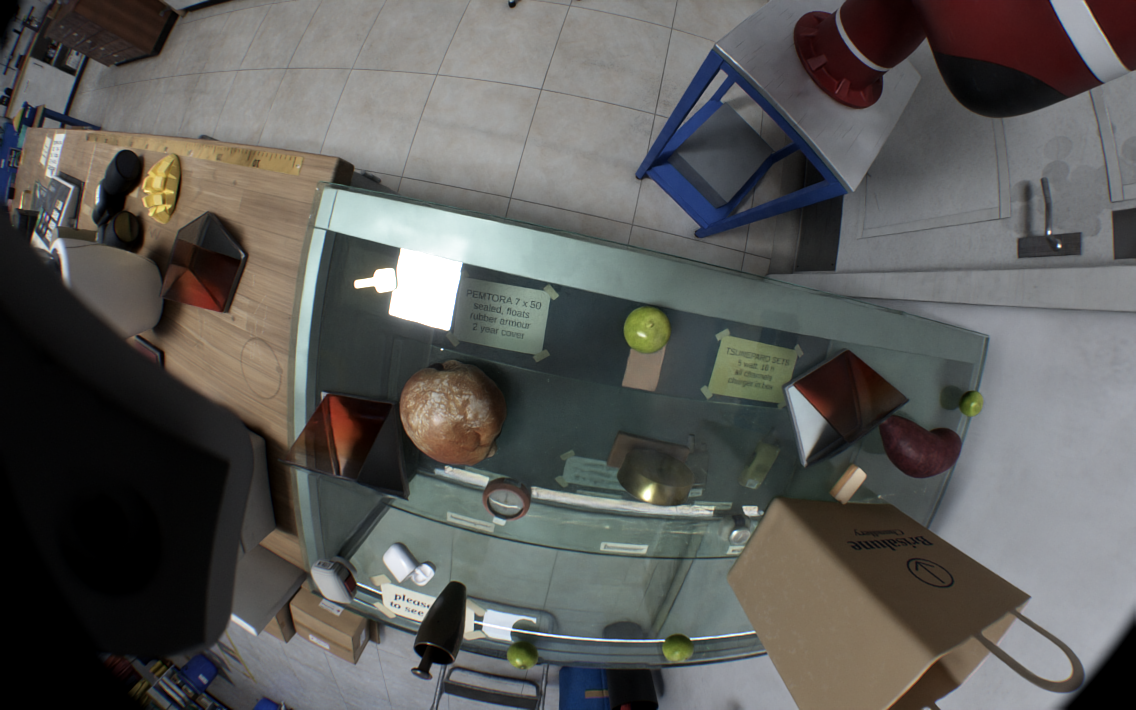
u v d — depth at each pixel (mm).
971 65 195
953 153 623
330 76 1226
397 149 1247
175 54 1110
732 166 1085
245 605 196
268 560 294
